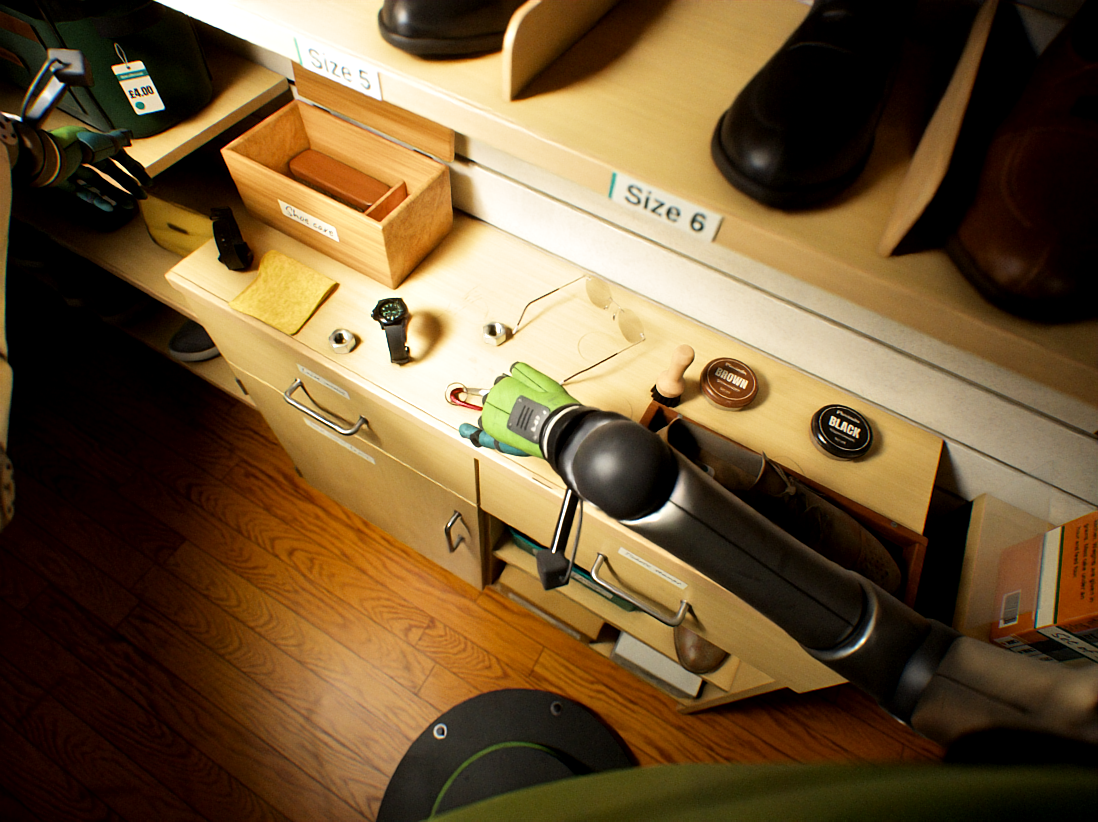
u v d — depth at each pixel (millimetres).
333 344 760
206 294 807
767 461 623
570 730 1231
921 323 339
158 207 1018
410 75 403
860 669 463
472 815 229
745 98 363
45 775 1163
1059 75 348
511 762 1113
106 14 691
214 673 1278
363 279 843
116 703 1236
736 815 107
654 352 813
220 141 1134
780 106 346
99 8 683
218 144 1141
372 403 789
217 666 1286
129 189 721
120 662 1276
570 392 769
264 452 1555
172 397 1620
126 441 1543
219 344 944
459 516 976
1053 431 688
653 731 1283
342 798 1180
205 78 831
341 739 1232
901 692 473
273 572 1398
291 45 429
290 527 1457
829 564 471
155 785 1168
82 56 514
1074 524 663
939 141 332
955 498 848
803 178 338
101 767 1177
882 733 1315
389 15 394
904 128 414
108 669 1267
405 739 1241
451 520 952
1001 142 346
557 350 803
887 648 458
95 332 1711
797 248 344
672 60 438
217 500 1479
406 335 797
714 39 459
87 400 1596
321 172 879
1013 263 304
